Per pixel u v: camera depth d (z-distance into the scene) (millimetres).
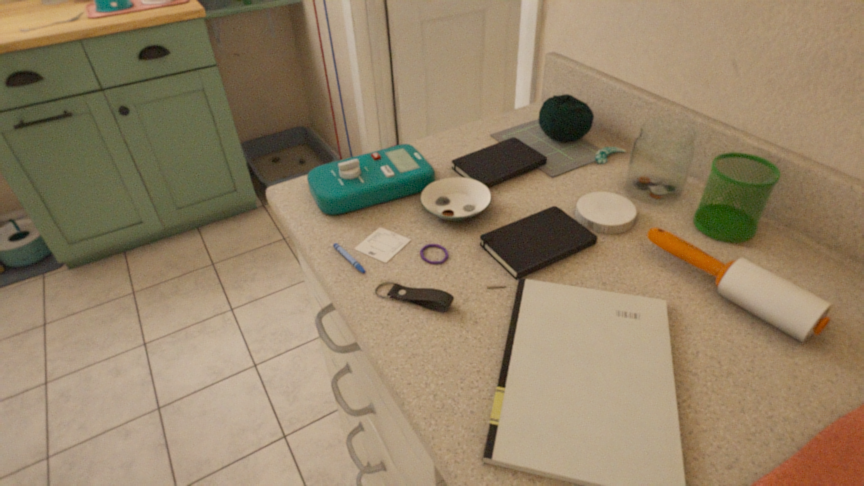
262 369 1723
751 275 613
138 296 2013
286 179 2393
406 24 1934
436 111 2212
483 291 678
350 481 1421
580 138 977
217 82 1985
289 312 1918
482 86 2264
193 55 1894
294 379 1687
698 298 655
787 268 691
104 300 2002
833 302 642
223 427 1562
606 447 497
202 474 1451
